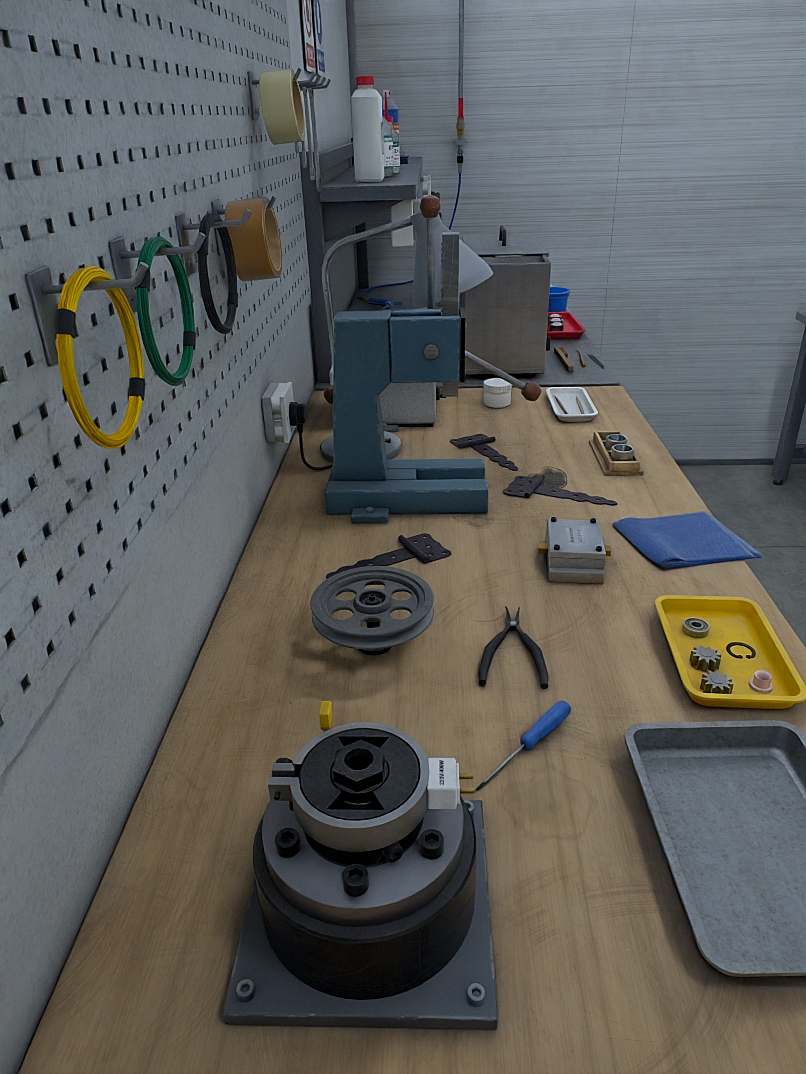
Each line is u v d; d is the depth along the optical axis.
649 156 2.860
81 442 0.596
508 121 2.820
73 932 0.626
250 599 1.053
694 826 0.698
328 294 1.373
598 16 2.655
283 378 1.514
